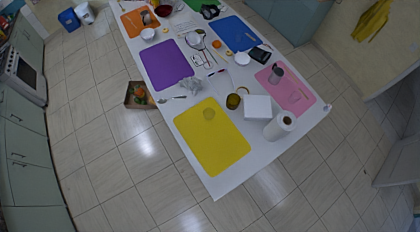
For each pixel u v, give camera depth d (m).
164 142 1.682
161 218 1.388
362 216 1.408
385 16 1.201
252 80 1.099
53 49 2.142
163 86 1.045
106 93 1.862
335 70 2.211
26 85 1.322
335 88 2.077
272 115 1.008
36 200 0.921
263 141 0.942
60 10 2.002
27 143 1.139
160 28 1.258
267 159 0.903
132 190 1.469
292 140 0.952
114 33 2.271
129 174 1.529
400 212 1.374
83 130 1.662
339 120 1.886
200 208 1.452
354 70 1.959
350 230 1.350
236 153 0.907
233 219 1.424
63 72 1.961
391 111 2.010
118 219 1.340
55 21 2.079
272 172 1.617
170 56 1.142
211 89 1.055
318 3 1.560
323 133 1.807
